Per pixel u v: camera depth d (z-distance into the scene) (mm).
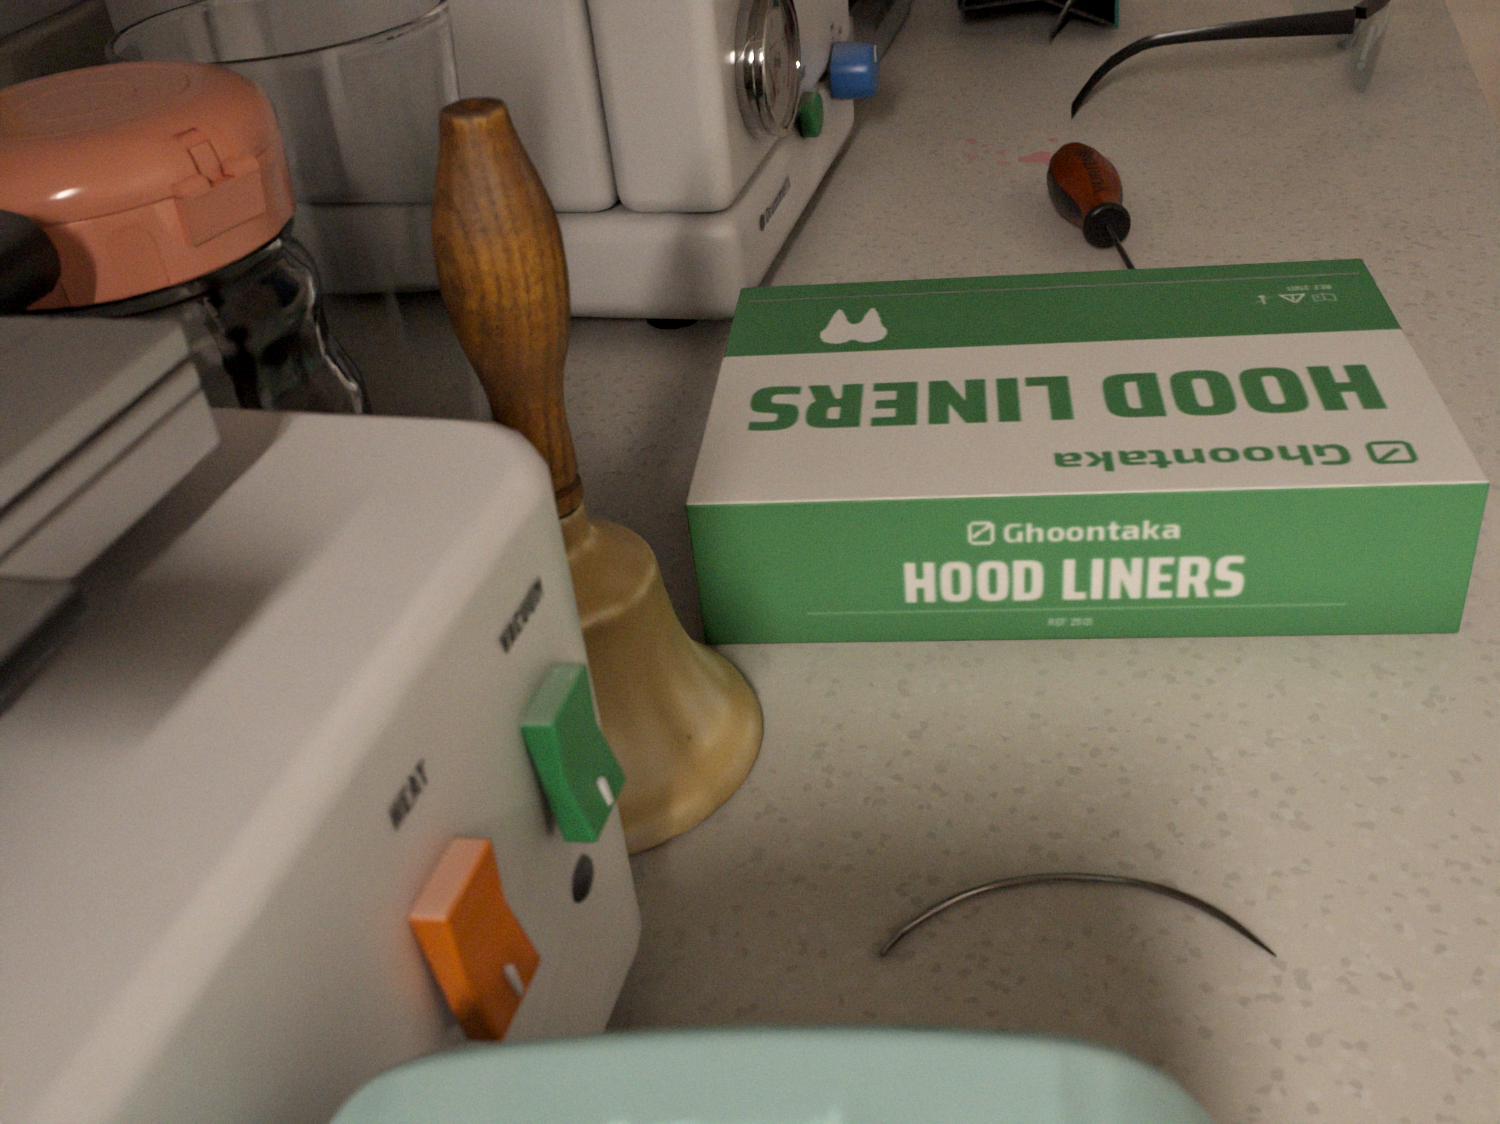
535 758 237
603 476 477
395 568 214
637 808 336
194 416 222
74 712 193
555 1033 256
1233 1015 286
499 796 228
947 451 381
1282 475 357
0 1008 153
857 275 587
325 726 187
